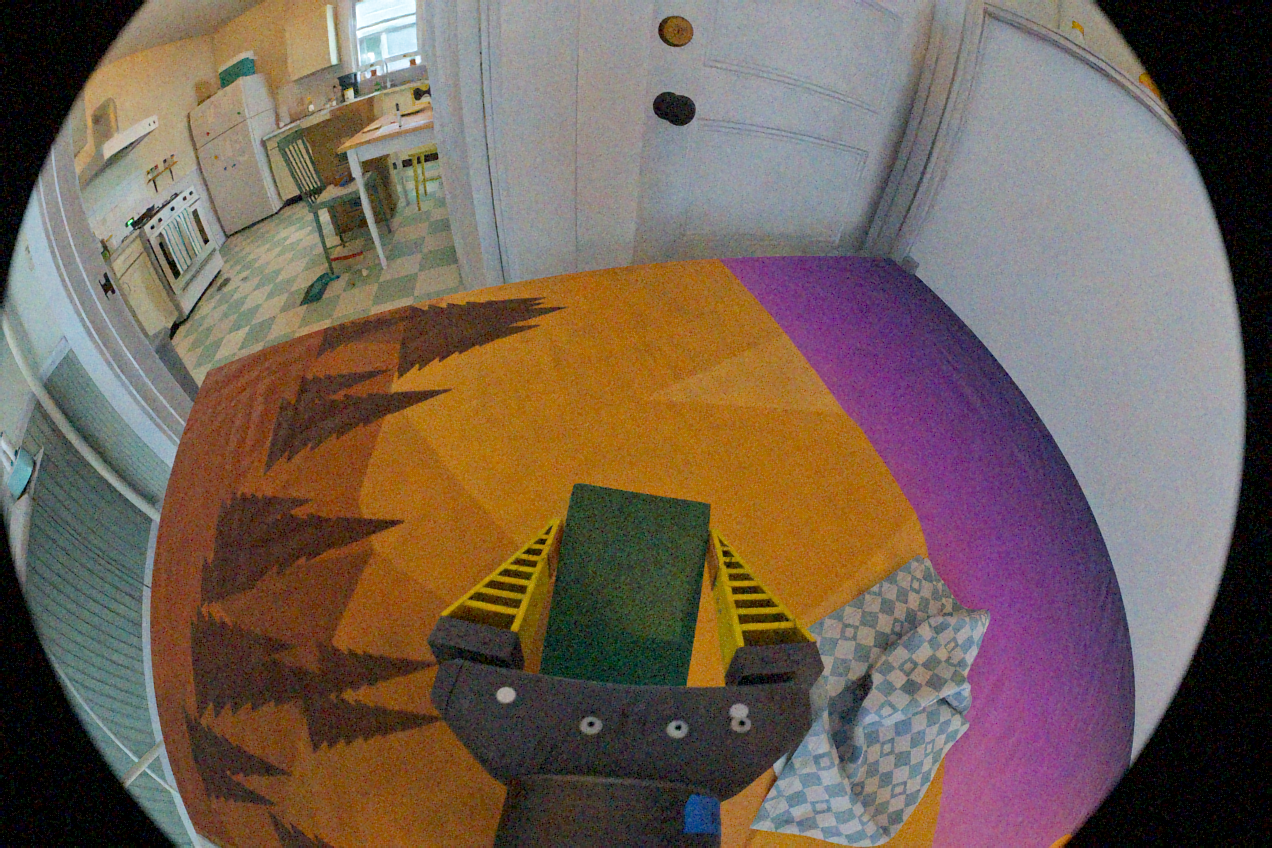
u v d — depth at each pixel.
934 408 0.391
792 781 0.158
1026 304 0.393
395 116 1.672
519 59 0.339
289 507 0.269
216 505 0.251
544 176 0.483
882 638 0.220
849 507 0.307
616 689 0.094
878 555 0.277
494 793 0.158
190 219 1.384
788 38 0.438
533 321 0.436
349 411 0.342
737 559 0.162
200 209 1.519
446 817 0.137
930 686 0.163
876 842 0.098
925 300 0.563
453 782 0.158
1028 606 0.219
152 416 0.445
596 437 0.342
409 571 0.254
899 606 0.236
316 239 2.141
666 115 0.491
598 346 0.414
